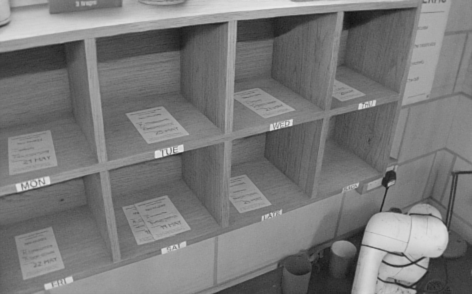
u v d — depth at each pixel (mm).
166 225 884
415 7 883
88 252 806
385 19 962
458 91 1474
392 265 999
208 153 862
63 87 792
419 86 1337
